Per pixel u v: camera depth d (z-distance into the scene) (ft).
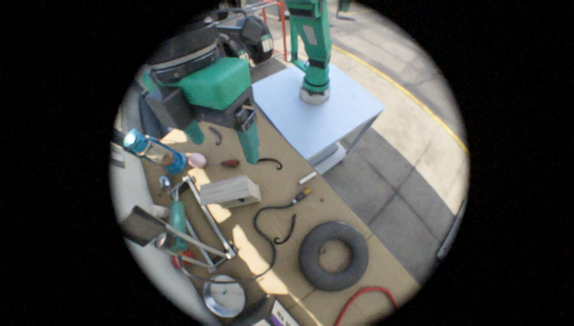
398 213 4.253
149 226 0.808
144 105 3.127
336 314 1.228
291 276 1.408
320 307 1.270
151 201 1.708
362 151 5.067
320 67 1.846
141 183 1.712
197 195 1.691
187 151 1.990
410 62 7.161
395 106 5.785
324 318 1.219
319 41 1.234
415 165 4.794
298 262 1.458
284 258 1.478
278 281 1.392
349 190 4.609
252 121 0.474
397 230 4.070
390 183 4.615
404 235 3.993
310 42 1.305
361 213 4.338
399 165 4.822
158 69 0.266
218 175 1.839
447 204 4.188
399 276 1.316
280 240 1.547
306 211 1.646
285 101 2.430
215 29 0.285
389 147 5.085
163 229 0.874
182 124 0.372
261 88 2.575
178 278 1.260
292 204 1.634
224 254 1.352
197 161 1.738
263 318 0.891
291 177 1.792
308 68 1.948
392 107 5.764
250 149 0.551
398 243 3.925
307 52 1.586
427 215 4.137
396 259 1.391
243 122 0.429
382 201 4.425
